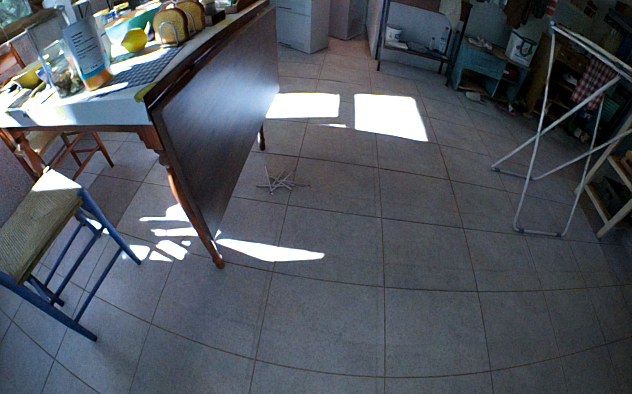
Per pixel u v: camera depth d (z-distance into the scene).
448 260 1.062
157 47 0.530
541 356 0.750
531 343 0.793
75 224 0.997
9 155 0.860
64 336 0.647
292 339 0.829
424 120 1.797
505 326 0.855
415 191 1.321
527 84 2.210
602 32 1.553
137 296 0.839
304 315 0.889
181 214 1.122
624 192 1.127
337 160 1.429
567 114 0.788
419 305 0.929
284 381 0.735
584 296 0.906
